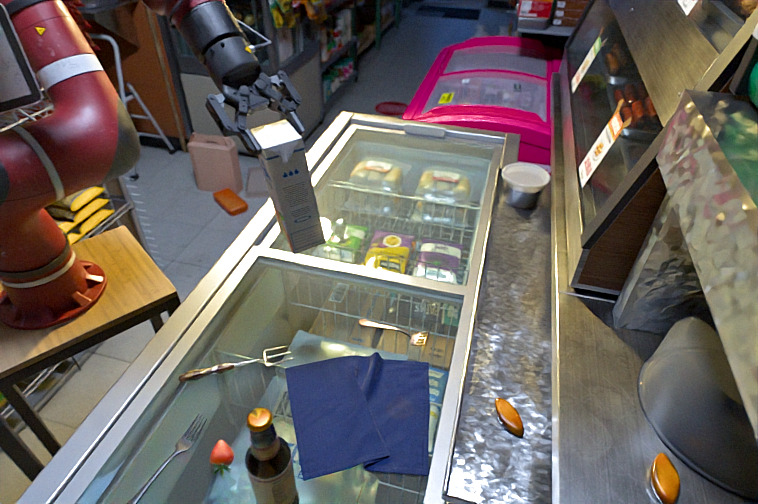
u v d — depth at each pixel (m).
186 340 0.975
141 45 2.969
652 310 0.807
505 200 1.299
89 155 0.848
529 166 1.309
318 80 3.523
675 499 0.610
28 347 0.934
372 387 0.891
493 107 1.848
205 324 1.009
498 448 0.754
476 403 0.816
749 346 0.389
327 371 0.924
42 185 0.806
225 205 2.774
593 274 0.887
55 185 0.822
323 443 0.810
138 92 3.188
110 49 3.045
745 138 0.528
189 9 0.701
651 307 0.804
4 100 0.816
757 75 0.572
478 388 0.839
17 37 0.796
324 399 0.876
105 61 3.110
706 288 0.480
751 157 0.494
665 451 0.673
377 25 5.112
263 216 1.306
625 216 0.801
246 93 0.725
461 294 1.092
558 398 0.737
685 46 0.783
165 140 3.246
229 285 1.102
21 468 1.018
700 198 0.528
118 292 1.055
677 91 0.745
